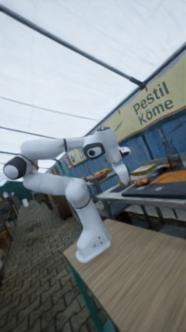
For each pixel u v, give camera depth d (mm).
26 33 1014
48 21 936
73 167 4086
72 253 812
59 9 872
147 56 1139
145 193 759
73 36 1017
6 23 962
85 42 1052
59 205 3736
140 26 936
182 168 895
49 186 734
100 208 1778
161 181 827
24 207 10968
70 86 1489
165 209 1855
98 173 1853
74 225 3137
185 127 1286
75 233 2722
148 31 963
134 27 942
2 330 1367
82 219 758
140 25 930
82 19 915
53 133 2712
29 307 1484
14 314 1485
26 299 1609
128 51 1105
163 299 400
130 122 1659
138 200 787
